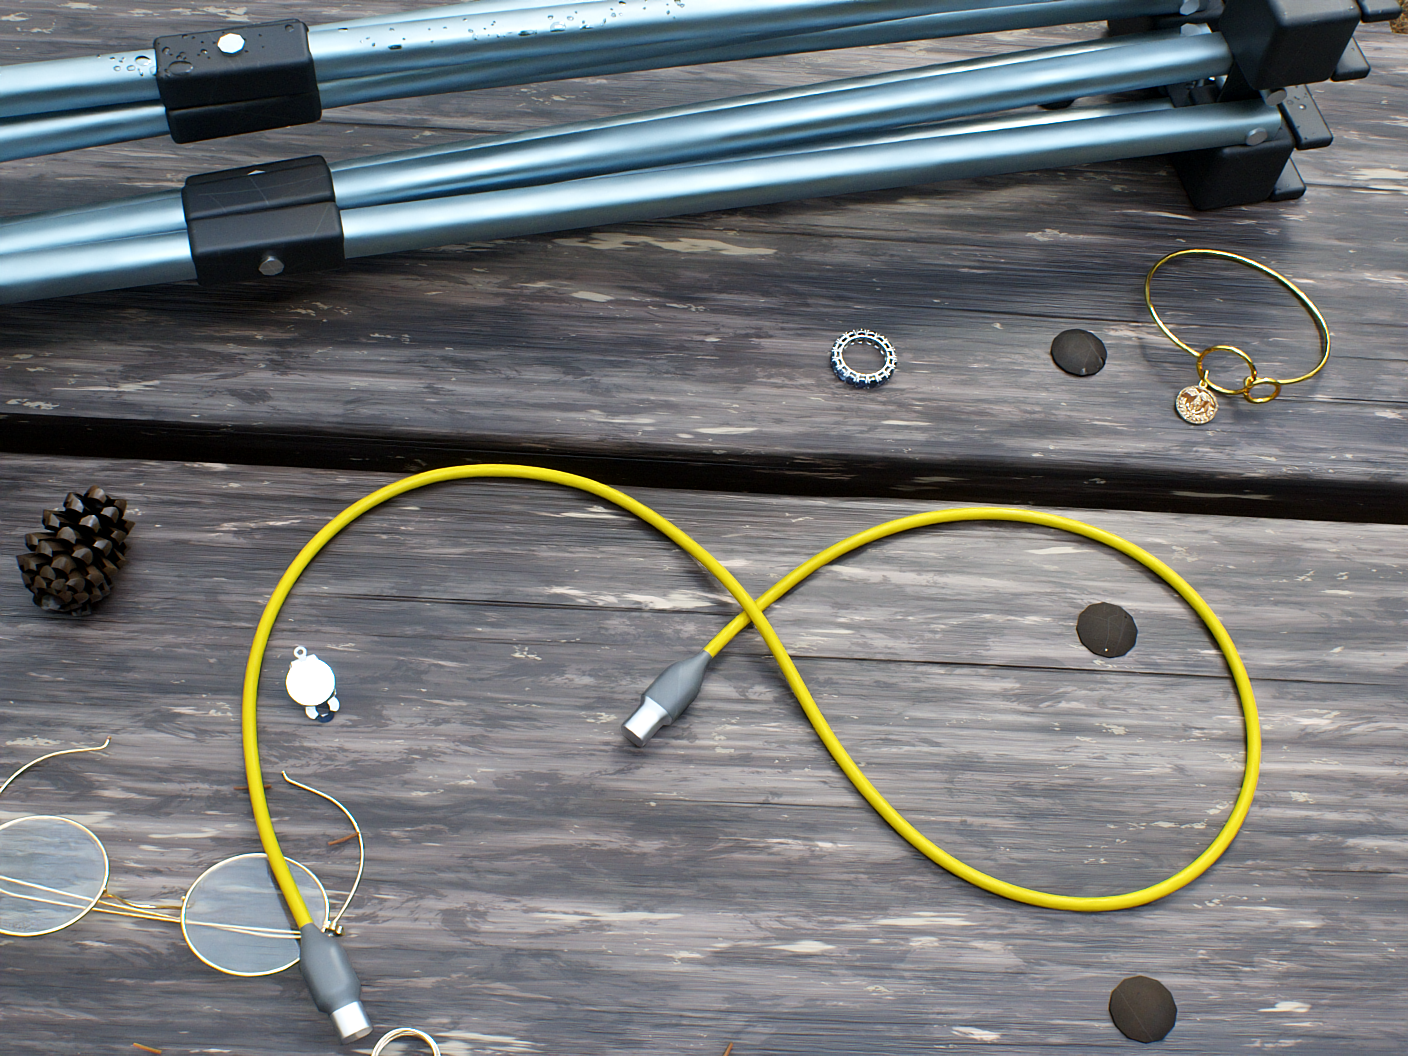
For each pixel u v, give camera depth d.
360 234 0.628
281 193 0.627
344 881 0.575
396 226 0.630
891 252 0.713
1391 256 0.730
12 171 0.702
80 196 0.698
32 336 0.666
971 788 0.606
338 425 0.660
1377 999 0.580
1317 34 0.651
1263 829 0.606
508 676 0.614
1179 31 0.736
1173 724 0.622
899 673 0.624
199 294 0.680
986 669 0.627
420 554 0.634
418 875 0.578
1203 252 0.719
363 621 0.620
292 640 0.615
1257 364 0.699
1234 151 0.704
